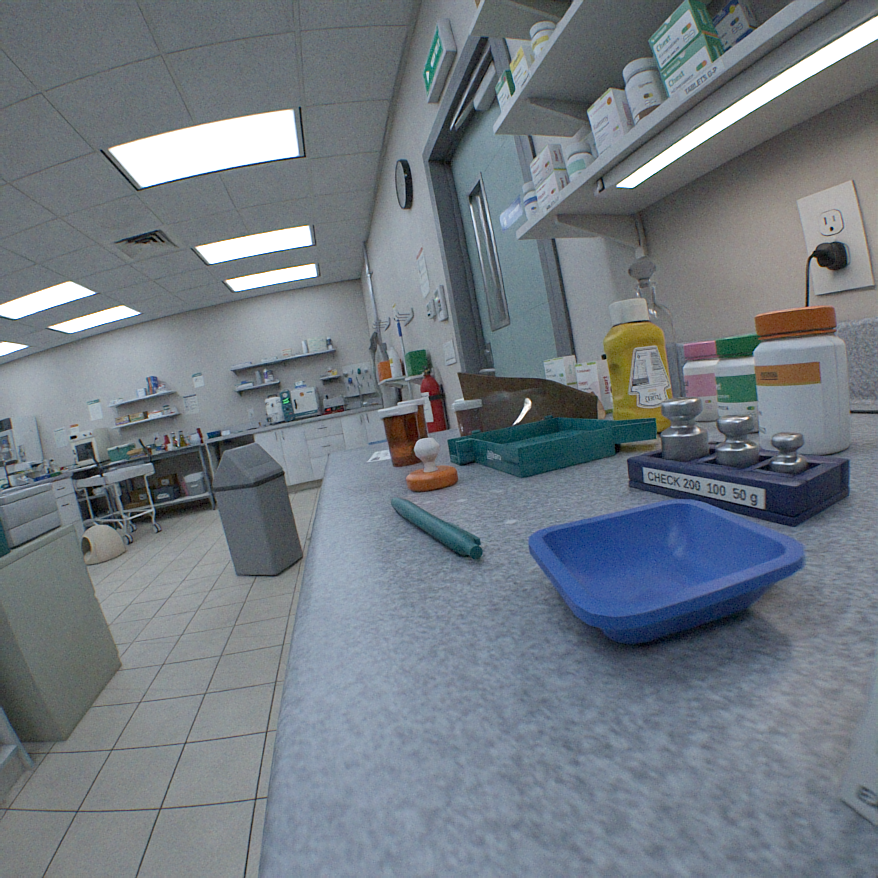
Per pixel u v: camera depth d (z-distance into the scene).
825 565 0.132
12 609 1.149
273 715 1.368
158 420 5.685
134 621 2.247
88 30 1.049
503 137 1.331
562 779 0.081
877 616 0.096
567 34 0.495
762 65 0.266
